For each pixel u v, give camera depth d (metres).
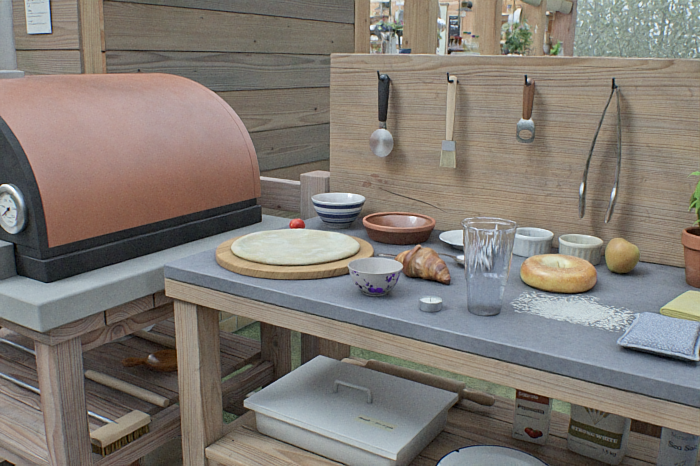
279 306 1.238
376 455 1.343
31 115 1.422
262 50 3.252
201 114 1.800
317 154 3.764
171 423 1.660
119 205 1.508
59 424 1.374
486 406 1.647
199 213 1.721
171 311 1.608
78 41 2.406
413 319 1.100
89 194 1.443
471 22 8.198
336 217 1.661
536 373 0.996
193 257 1.425
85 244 1.443
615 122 1.414
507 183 1.567
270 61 3.318
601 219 1.470
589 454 1.431
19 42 2.592
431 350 1.084
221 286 1.302
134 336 2.104
